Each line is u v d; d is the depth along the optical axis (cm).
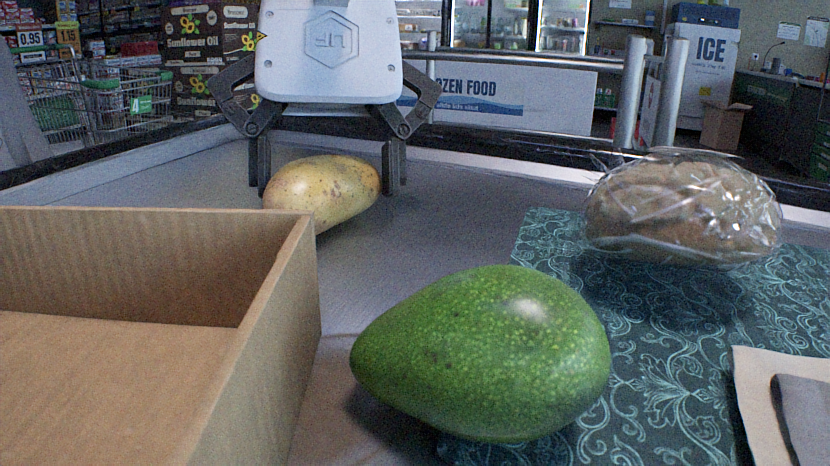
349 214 32.4
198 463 7.9
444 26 624.8
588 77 380.6
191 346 19.3
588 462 14.6
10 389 15.5
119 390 16.3
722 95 534.7
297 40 30.1
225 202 37.7
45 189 36.1
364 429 16.2
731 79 524.3
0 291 20.1
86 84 161.5
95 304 20.3
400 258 29.1
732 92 590.6
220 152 53.8
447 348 13.2
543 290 13.4
